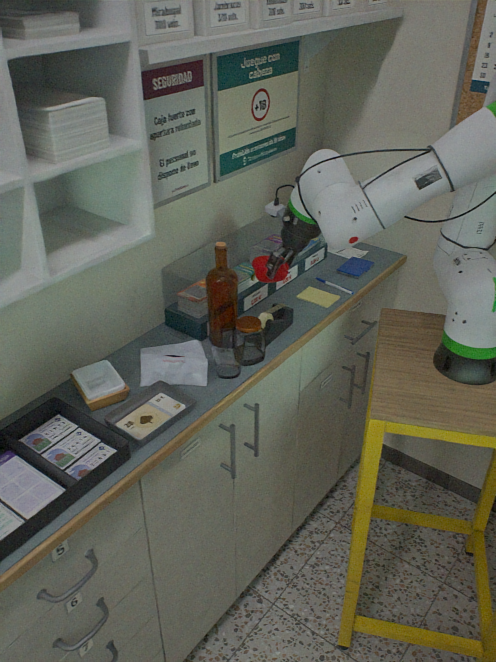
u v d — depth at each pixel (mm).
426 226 1901
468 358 1356
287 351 1521
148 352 1512
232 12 1156
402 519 2041
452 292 1342
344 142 1950
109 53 991
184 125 1442
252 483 1658
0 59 792
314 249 1895
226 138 1581
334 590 1954
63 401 1286
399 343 1520
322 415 1905
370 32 1745
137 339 1567
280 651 1786
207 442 1391
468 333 1326
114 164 1104
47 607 1123
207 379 1423
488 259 1357
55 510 1070
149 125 1354
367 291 1810
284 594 1942
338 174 1245
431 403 1322
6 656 1076
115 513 1196
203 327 1540
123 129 1049
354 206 1187
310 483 2022
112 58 992
